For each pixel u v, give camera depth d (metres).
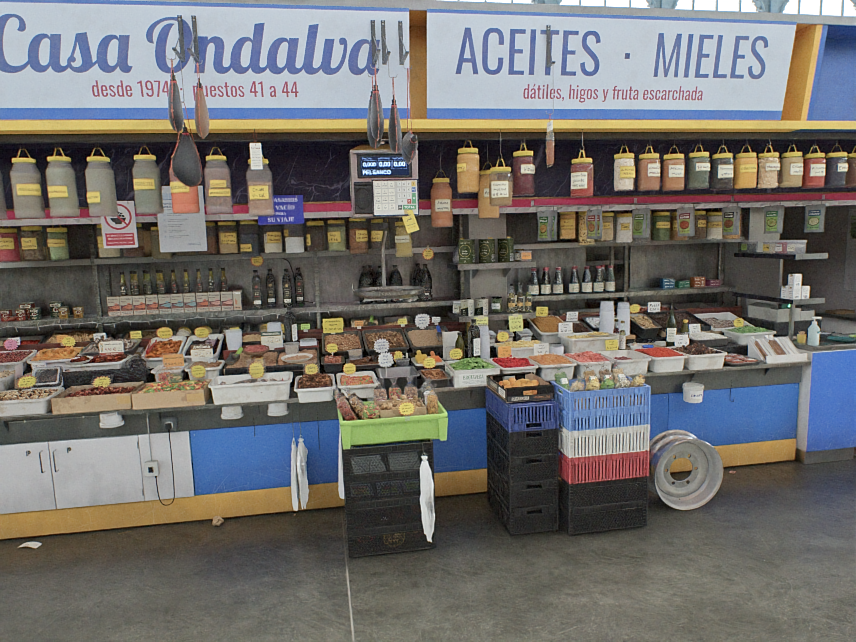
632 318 5.147
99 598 3.153
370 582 3.233
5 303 4.731
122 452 3.831
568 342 4.553
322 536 3.752
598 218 4.436
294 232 5.025
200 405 3.791
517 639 2.739
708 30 3.691
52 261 4.450
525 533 3.688
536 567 3.328
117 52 3.198
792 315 4.706
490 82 3.567
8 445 3.712
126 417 3.808
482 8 3.445
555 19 3.522
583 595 3.056
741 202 4.657
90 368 4.024
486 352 4.491
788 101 4.083
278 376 4.065
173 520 3.961
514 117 3.653
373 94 3.186
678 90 3.772
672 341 4.669
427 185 4.317
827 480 4.332
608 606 2.959
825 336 4.846
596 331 4.975
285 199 4.154
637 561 3.354
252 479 4.011
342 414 3.460
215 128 3.389
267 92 3.381
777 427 4.635
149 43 3.210
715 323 5.149
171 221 4.054
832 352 4.528
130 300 4.606
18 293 4.737
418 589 3.155
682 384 4.431
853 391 4.608
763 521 3.761
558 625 2.828
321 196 4.205
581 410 3.555
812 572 3.187
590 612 2.917
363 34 3.374
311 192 4.190
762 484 4.303
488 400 4.016
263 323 5.039
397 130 3.219
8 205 3.886
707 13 3.669
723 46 3.736
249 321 5.063
